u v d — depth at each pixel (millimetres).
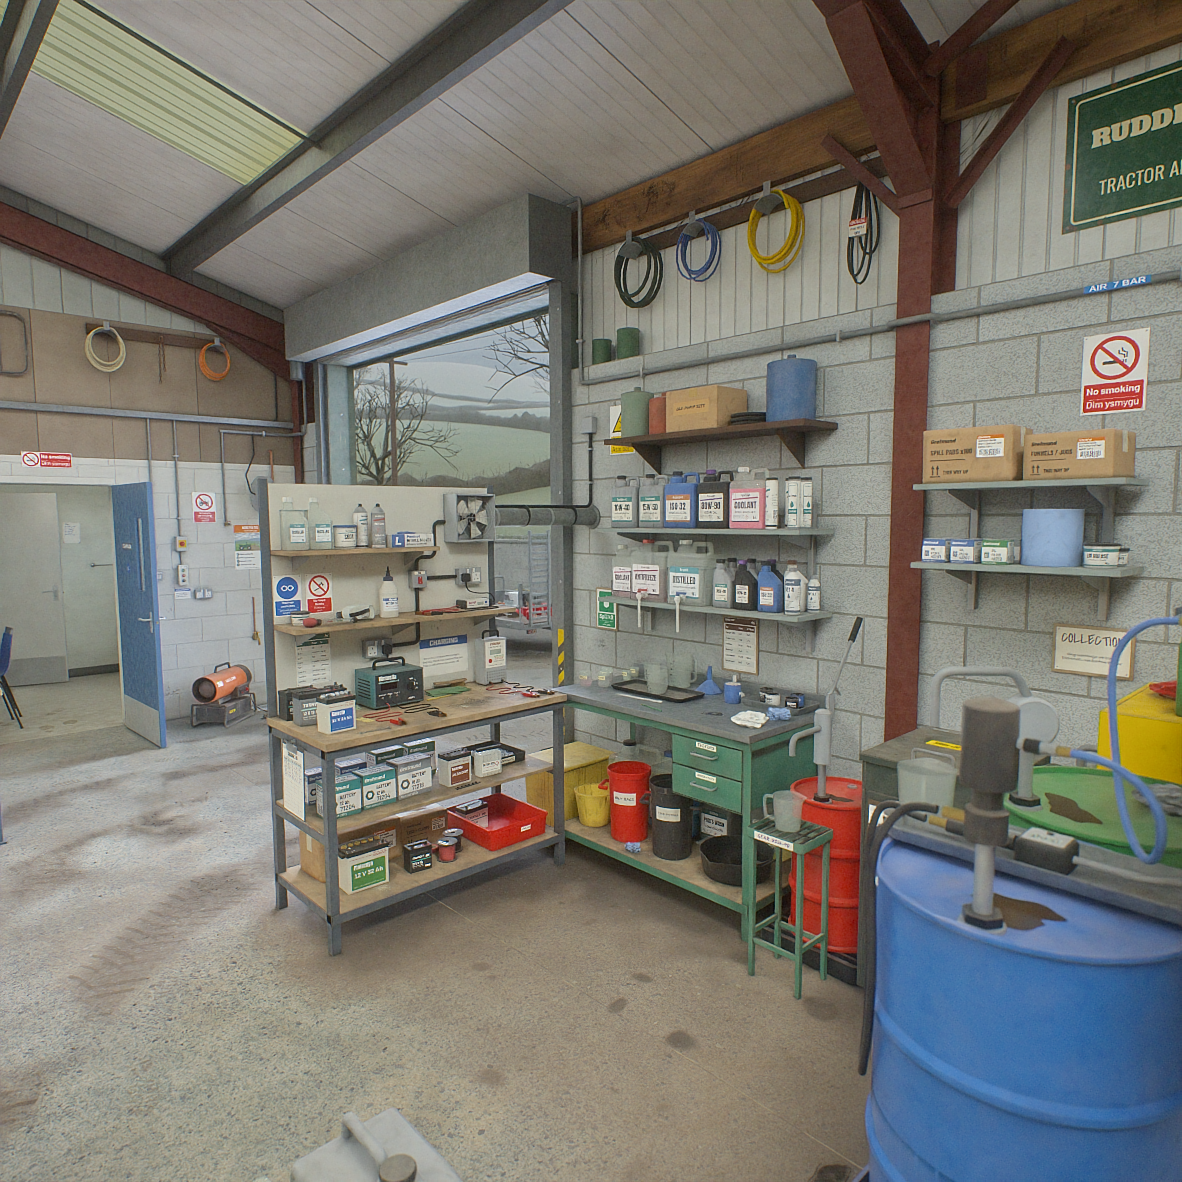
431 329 5965
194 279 7101
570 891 3864
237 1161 2254
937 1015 1473
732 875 3545
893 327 3383
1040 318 2996
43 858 4274
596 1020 2875
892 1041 1588
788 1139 2322
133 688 6700
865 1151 2277
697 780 3534
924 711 3423
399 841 3868
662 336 4603
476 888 3900
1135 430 2802
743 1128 2364
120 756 6099
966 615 3268
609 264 4871
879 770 2889
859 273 3639
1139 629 1559
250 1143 2319
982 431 2897
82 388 6579
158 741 6322
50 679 8810
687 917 3607
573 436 4922
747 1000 2988
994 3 2784
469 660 4376
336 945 3314
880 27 2848
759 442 3939
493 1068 2628
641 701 3915
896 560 3421
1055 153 3096
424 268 5412
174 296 6871
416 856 3690
